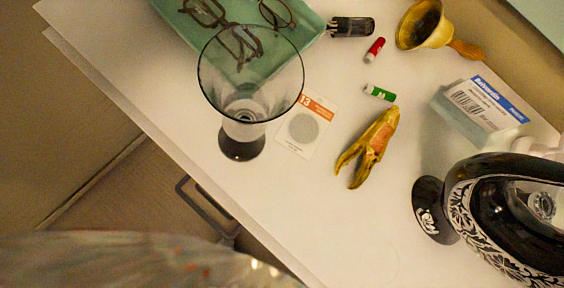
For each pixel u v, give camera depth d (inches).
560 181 7.90
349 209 13.66
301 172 13.65
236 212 13.81
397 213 14.06
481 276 14.11
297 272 13.68
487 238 10.60
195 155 12.92
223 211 22.37
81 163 35.68
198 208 14.78
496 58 16.76
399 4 17.18
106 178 43.68
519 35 14.90
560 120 16.74
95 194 42.89
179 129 13.06
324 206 13.47
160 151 46.09
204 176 13.93
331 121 14.55
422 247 13.89
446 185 11.71
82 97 26.30
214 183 13.94
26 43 17.87
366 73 15.60
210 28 14.34
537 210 13.70
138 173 44.70
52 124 25.71
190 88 13.60
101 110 30.45
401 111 15.45
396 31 16.51
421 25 16.07
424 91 16.04
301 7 14.90
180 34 13.16
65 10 13.35
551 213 13.87
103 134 34.71
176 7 14.27
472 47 16.05
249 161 13.31
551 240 9.07
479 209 10.60
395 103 15.50
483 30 16.07
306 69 14.97
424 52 16.68
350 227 13.47
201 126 13.28
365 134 13.95
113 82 13.00
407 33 16.31
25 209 32.93
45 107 23.42
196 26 14.23
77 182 38.79
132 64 13.35
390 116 14.21
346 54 15.64
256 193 13.03
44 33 14.08
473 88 14.51
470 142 15.82
